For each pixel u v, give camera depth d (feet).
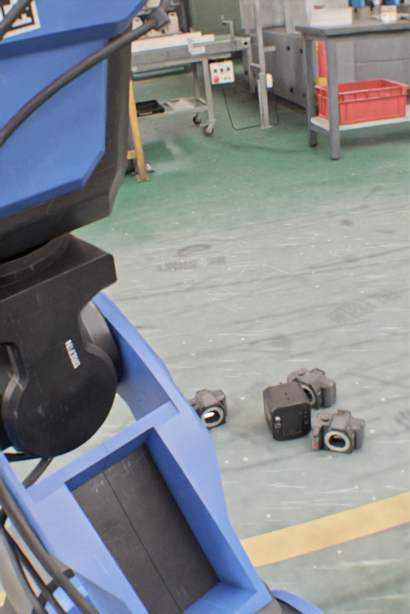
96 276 1.463
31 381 1.436
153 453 1.599
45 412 1.500
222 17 28.791
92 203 1.336
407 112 12.488
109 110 1.256
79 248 1.499
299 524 4.265
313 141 13.096
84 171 1.231
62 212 1.280
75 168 1.214
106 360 1.586
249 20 20.367
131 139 12.577
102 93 1.196
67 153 1.189
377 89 11.685
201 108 14.856
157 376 1.598
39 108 1.110
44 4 1.004
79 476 1.429
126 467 1.576
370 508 4.302
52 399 1.501
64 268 1.413
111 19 1.107
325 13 11.213
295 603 1.643
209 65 14.476
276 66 18.535
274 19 19.895
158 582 1.540
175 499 1.619
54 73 1.104
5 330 1.336
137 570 1.520
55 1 1.016
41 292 1.369
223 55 14.352
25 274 1.377
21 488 1.333
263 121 15.184
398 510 4.243
